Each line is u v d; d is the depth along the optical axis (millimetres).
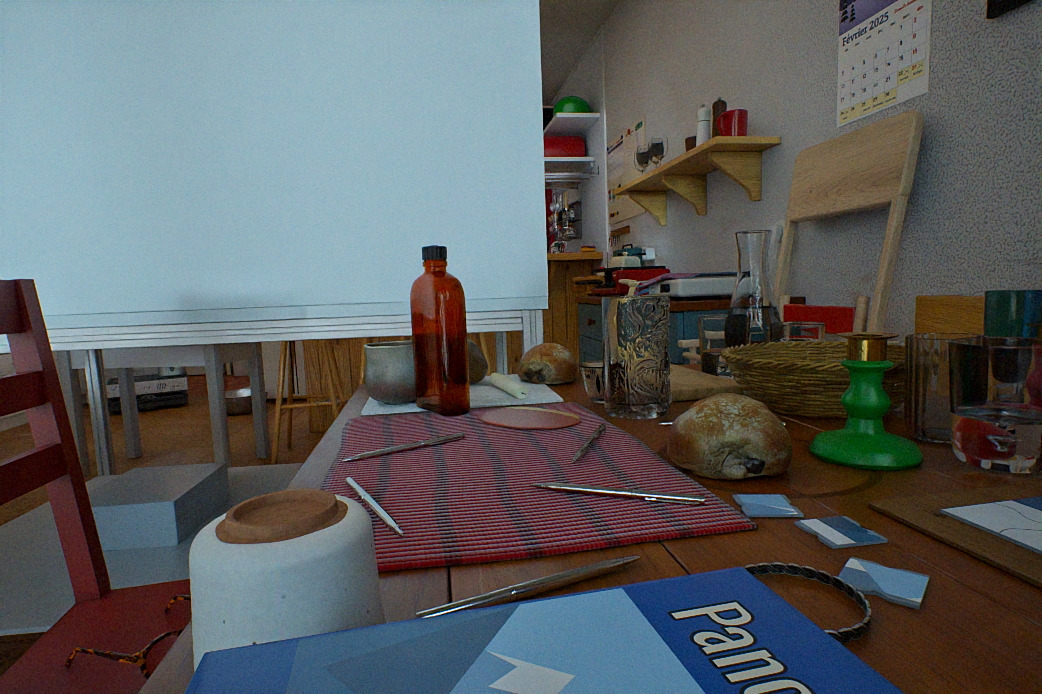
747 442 473
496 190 1187
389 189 1165
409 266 1186
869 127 1415
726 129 1901
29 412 867
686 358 1745
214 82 1110
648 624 197
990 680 236
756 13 1956
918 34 1328
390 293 1188
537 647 187
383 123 1150
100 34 1081
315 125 1138
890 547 353
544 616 204
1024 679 236
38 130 1088
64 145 1095
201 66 1105
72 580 903
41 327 879
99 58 1086
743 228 2109
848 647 260
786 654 179
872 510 410
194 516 1734
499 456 565
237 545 240
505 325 1235
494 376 933
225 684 174
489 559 352
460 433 630
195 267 1143
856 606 292
